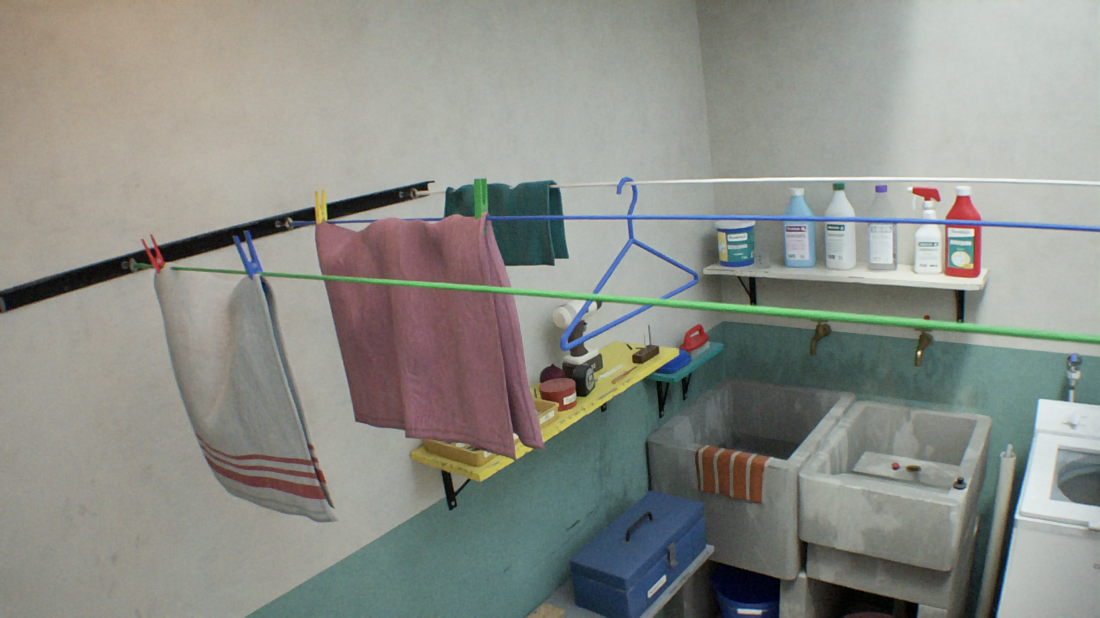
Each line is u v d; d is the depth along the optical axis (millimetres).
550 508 2018
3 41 879
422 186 1564
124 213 1076
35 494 982
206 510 1230
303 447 835
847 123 2229
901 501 1856
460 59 1618
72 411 1030
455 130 1629
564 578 2099
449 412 1122
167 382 1161
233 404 868
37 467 985
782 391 2616
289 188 1318
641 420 2349
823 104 2259
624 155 2152
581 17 1941
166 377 1159
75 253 1018
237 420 876
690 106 2434
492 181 1736
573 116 1951
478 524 1797
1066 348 1978
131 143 1071
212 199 1199
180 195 1151
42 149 956
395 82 1484
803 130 2329
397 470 1582
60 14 942
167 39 1093
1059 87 1784
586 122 1997
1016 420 2139
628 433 2295
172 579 1178
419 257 1065
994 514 2102
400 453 1585
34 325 973
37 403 983
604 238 2107
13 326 946
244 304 806
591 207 2047
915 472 2280
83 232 1025
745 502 2183
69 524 1028
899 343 2333
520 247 1332
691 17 2401
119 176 1062
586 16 1958
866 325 2390
